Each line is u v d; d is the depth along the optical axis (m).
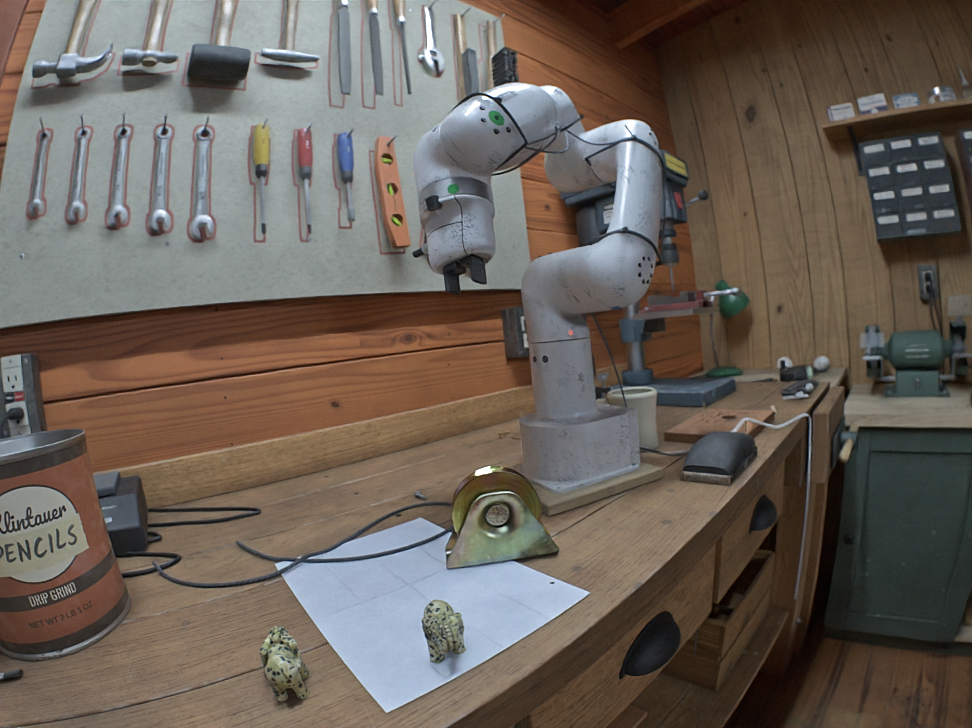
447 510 0.533
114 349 0.534
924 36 0.902
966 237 0.985
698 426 0.723
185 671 0.219
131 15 0.463
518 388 1.072
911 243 1.148
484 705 0.214
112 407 0.529
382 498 0.592
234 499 0.603
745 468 0.534
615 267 0.478
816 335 1.469
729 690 0.785
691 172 1.756
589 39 1.395
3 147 0.370
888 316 1.250
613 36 1.501
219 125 0.608
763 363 1.643
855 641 1.023
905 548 0.904
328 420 0.782
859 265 1.309
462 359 0.991
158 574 0.354
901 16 0.938
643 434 0.676
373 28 0.762
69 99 0.422
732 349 1.738
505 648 0.264
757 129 1.504
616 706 0.360
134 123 0.507
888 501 0.952
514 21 1.135
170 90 0.541
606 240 0.491
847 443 0.764
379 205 0.822
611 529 0.431
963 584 0.745
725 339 1.756
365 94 0.793
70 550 0.227
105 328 0.524
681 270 1.728
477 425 0.986
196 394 0.625
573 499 0.496
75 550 0.232
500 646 0.267
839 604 1.044
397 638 0.281
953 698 0.607
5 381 0.378
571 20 1.334
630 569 0.349
